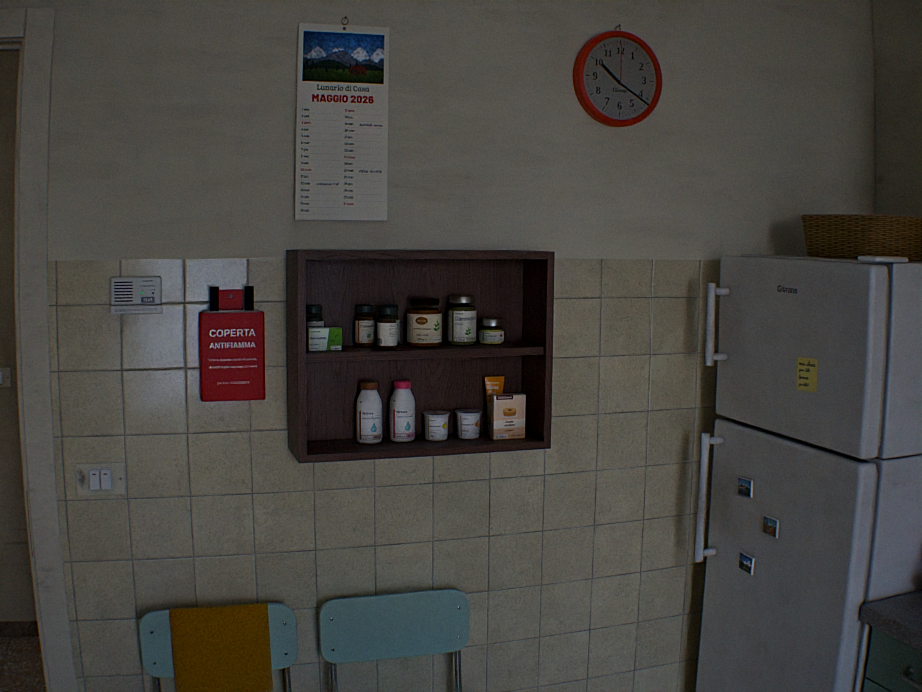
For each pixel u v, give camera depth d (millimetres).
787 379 2248
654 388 2638
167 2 2147
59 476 2156
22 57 2045
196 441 2257
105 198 2145
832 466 2087
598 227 2548
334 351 2200
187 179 2203
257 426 2302
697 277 2653
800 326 2198
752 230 2706
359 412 2288
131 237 2173
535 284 2380
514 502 2533
